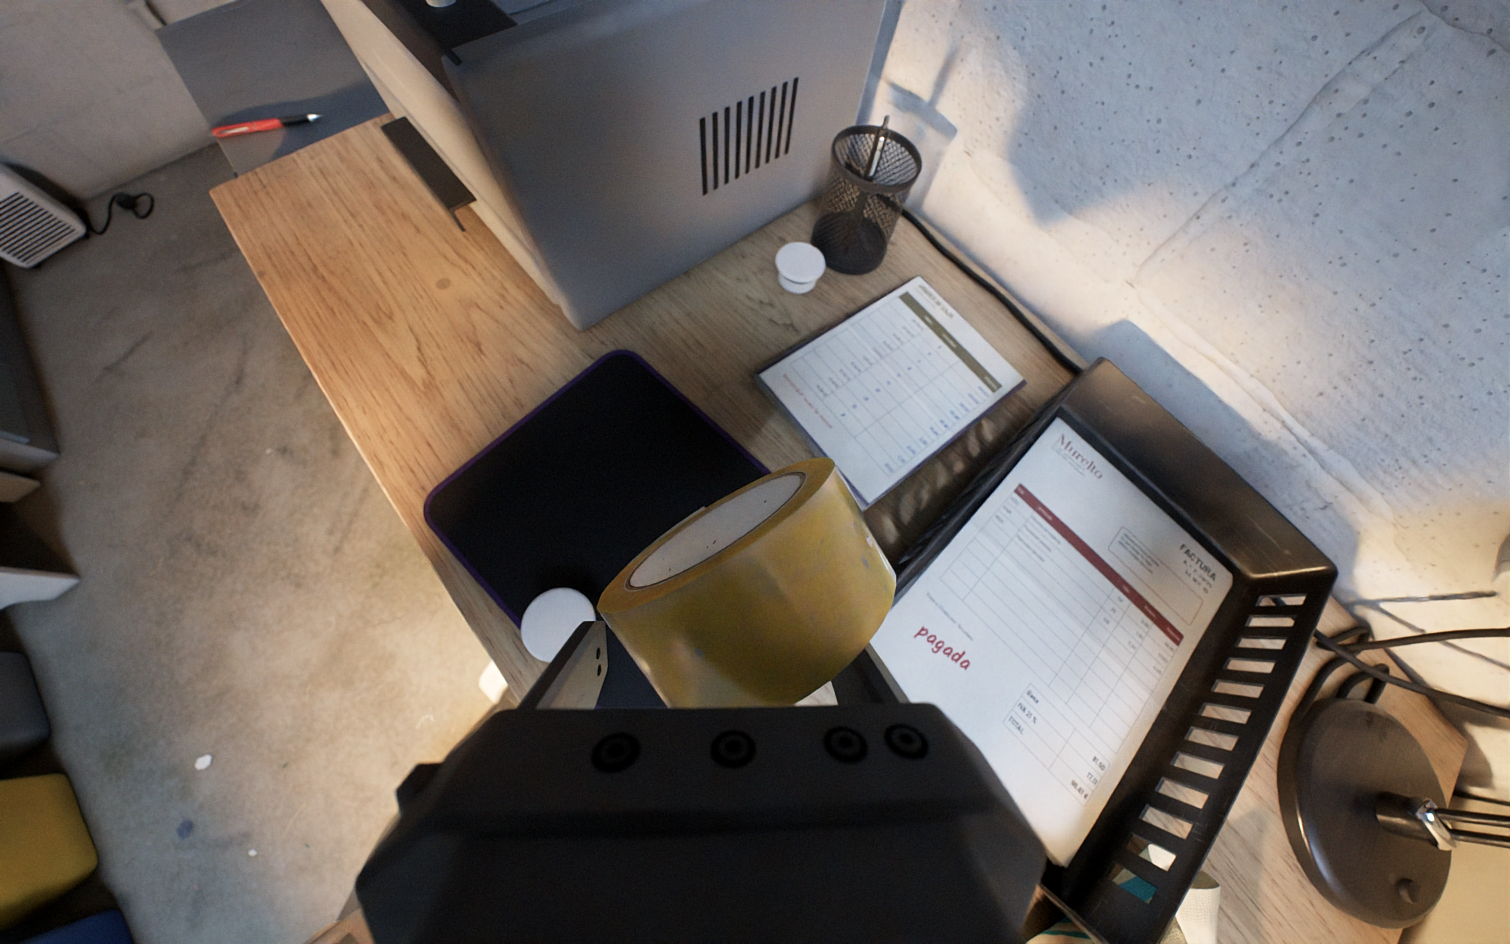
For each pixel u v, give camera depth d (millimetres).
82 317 1147
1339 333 277
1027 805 292
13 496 964
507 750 73
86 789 811
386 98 410
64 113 1129
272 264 393
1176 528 370
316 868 811
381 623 966
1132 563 356
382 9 234
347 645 945
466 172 333
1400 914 272
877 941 51
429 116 310
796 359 384
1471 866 321
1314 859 286
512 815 63
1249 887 290
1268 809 308
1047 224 386
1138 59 275
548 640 285
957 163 415
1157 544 364
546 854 59
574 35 219
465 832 61
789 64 316
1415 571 312
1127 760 306
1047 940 256
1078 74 305
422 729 907
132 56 1143
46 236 1156
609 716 82
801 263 409
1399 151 212
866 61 362
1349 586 358
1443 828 261
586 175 281
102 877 768
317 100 524
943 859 61
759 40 286
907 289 421
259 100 518
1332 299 270
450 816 62
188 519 1000
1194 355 357
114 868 775
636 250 359
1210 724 297
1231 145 266
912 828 65
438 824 61
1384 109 208
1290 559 330
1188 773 282
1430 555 299
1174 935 223
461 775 68
